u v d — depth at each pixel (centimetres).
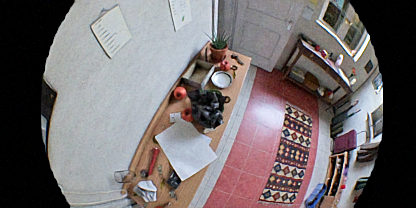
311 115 145.8
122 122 34.9
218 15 143.6
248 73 178.5
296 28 100.5
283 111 149.6
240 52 177.5
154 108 54.3
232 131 138.9
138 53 31.2
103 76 21.0
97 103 21.3
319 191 74.3
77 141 13.5
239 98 158.4
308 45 94.1
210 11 60.7
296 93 164.0
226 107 62.6
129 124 39.2
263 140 132.9
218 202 101.0
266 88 166.6
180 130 57.0
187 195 42.9
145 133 51.0
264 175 113.5
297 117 144.5
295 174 108.0
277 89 166.2
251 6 97.8
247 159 123.7
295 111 148.9
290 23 88.8
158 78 48.6
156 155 49.5
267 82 171.8
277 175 111.4
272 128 139.3
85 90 15.6
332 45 74.4
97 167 21.8
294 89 167.5
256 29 126.1
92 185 16.4
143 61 35.4
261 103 155.2
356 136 56.1
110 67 22.4
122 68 27.3
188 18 45.6
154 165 48.7
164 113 61.1
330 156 105.2
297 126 138.4
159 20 31.4
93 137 20.9
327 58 89.7
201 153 52.3
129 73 31.3
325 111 148.4
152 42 34.8
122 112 33.7
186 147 53.4
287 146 127.0
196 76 71.5
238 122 143.7
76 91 12.3
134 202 46.4
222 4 122.2
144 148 51.9
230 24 141.5
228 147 130.6
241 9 108.0
